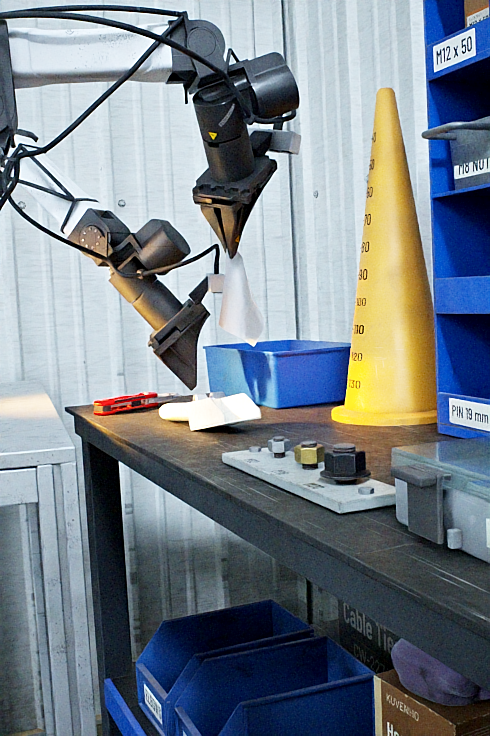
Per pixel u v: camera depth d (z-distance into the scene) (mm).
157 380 2045
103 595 1419
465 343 1017
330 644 1245
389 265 1114
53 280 1937
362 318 1135
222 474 847
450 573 525
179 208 2040
